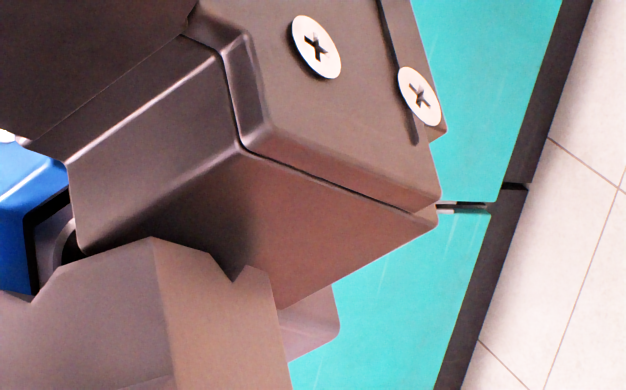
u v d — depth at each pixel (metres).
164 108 0.086
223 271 0.095
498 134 1.698
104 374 0.080
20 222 0.101
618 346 1.694
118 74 0.082
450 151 1.685
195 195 0.085
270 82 0.082
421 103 0.094
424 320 1.798
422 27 1.588
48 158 0.096
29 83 0.082
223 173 0.083
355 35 0.093
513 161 1.818
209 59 0.084
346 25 0.092
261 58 0.082
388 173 0.087
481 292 1.906
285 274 0.097
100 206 0.089
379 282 1.742
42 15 0.076
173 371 0.078
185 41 0.082
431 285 1.774
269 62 0.083
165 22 0.078
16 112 0.084
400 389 1.840
